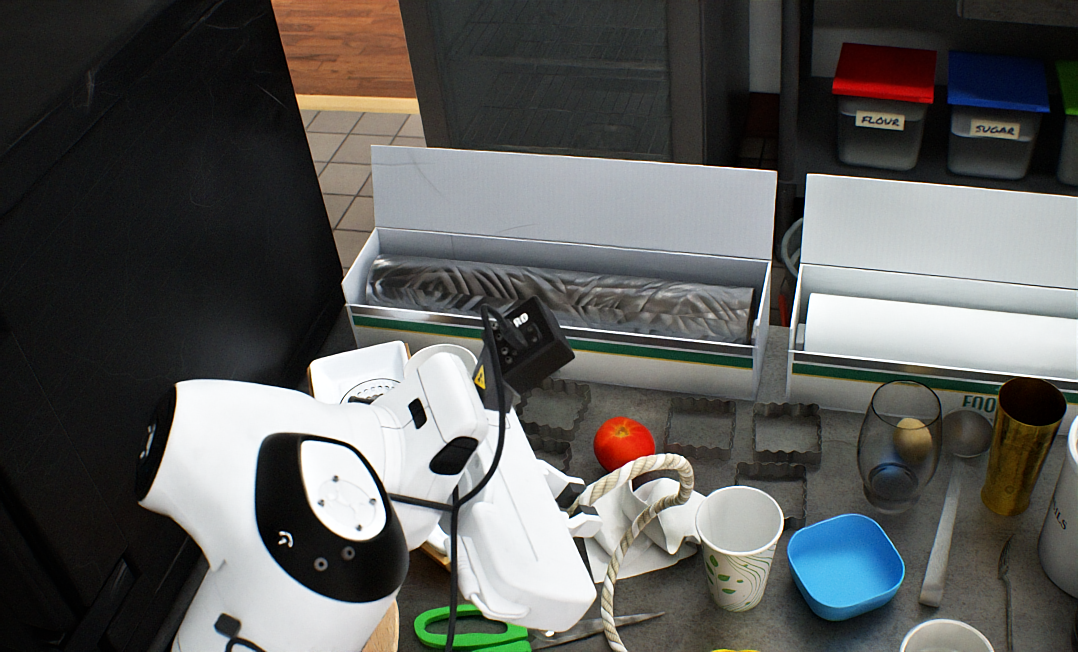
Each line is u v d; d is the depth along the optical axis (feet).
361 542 1.860
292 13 14.003
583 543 3.771
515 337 2.124
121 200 3.219
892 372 3.897
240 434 1.997
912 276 4.049
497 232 4.467
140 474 2.006
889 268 4.066
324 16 13.817
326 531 1.834
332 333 4.718
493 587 2.233
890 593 3.328
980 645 3.171
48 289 2.947
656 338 4.092
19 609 3.114
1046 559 3.427
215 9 3.574
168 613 3.717
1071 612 3.336
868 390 3.983
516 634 3.490
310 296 4.458
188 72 3.471
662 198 4.221
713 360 4.090
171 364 3.562
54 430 3.026
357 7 13.900
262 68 3.904
